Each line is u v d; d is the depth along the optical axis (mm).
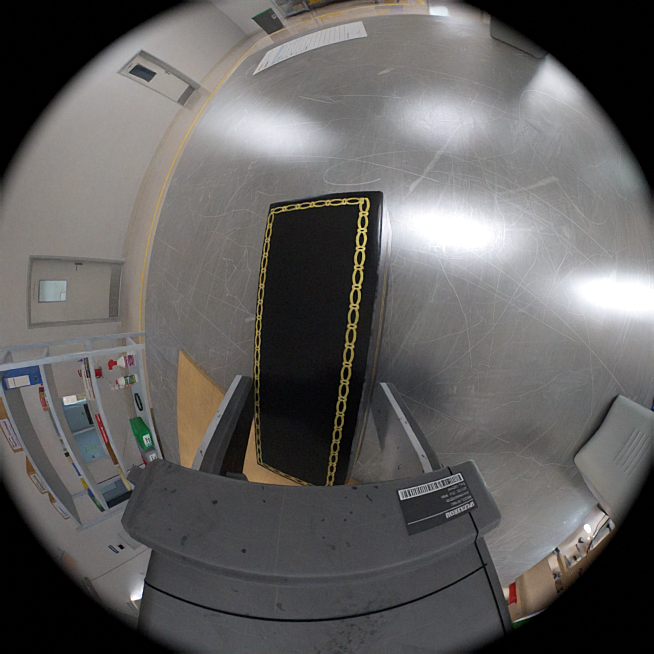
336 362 81
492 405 93
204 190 180
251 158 150
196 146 196
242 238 156
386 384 102
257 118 147
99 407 742
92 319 2146
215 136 176
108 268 2321
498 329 91
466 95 65
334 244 78
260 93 144
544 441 73
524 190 70
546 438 72
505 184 76
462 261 97
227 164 164
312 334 84
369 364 79
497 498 85
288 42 117
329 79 109
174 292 206
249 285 155
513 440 85
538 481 70
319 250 80
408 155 100
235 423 68
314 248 81
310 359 85
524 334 83
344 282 77
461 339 101
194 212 187
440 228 100
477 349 97
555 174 52
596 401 50
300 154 130
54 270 1223
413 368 113
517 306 85
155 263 233
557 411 70
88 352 684
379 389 103
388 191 109
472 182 86
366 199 71
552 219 64
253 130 149
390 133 101
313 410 87
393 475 71
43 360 367
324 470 88
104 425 759
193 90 1883
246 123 153
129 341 1151
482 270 92
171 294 210
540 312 77
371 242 72
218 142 173
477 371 98
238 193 157
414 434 68
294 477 96
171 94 1541
